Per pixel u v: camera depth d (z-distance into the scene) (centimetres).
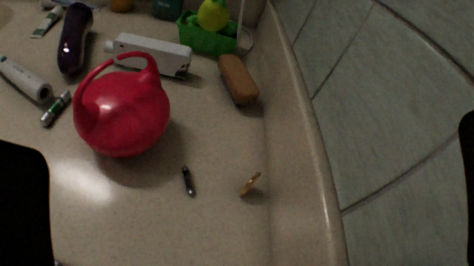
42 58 23.4
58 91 20.9
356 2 14.6
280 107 23.9
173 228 15.6
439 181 5.8
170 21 42.1
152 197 17.0
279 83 26.1
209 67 34.0
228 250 15.6
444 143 6.2
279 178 19.4
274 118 24.9
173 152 21.2
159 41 27.1
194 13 37.5
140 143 15.8
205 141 23.6
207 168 21.2
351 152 12.3
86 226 12.8
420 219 6.1
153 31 37.3
